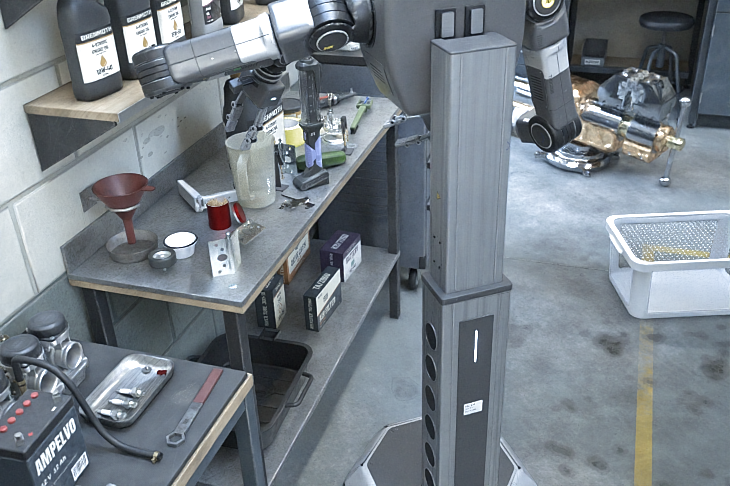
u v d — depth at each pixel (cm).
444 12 143.5
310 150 207.2
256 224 188.9
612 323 304.9
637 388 271.6
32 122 159.6
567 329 302.5
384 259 294.5
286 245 185.2
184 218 198.9
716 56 448.6
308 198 204.4
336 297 265.8
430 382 177.6
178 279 173.6
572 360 286.1
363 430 258.2
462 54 137.6
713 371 278.1
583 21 543.0
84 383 157.2
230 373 158.4
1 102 152.8
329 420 262.9
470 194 152.1
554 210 388.1
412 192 301.5
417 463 209.8
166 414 148.4
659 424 256.0
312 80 198.6
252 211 201.0
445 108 143.4
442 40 143.3
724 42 443.8
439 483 186.3
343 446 252.2
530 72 171.6
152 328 216.1
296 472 243.1
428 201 308.6
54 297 175.0
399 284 306.8
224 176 220.4
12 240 160.4
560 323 306.1
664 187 406.1
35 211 165.6
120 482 133.9
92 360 163.6
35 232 166.4
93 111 152.9
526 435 253.7
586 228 371.2
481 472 189.0
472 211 154.1
